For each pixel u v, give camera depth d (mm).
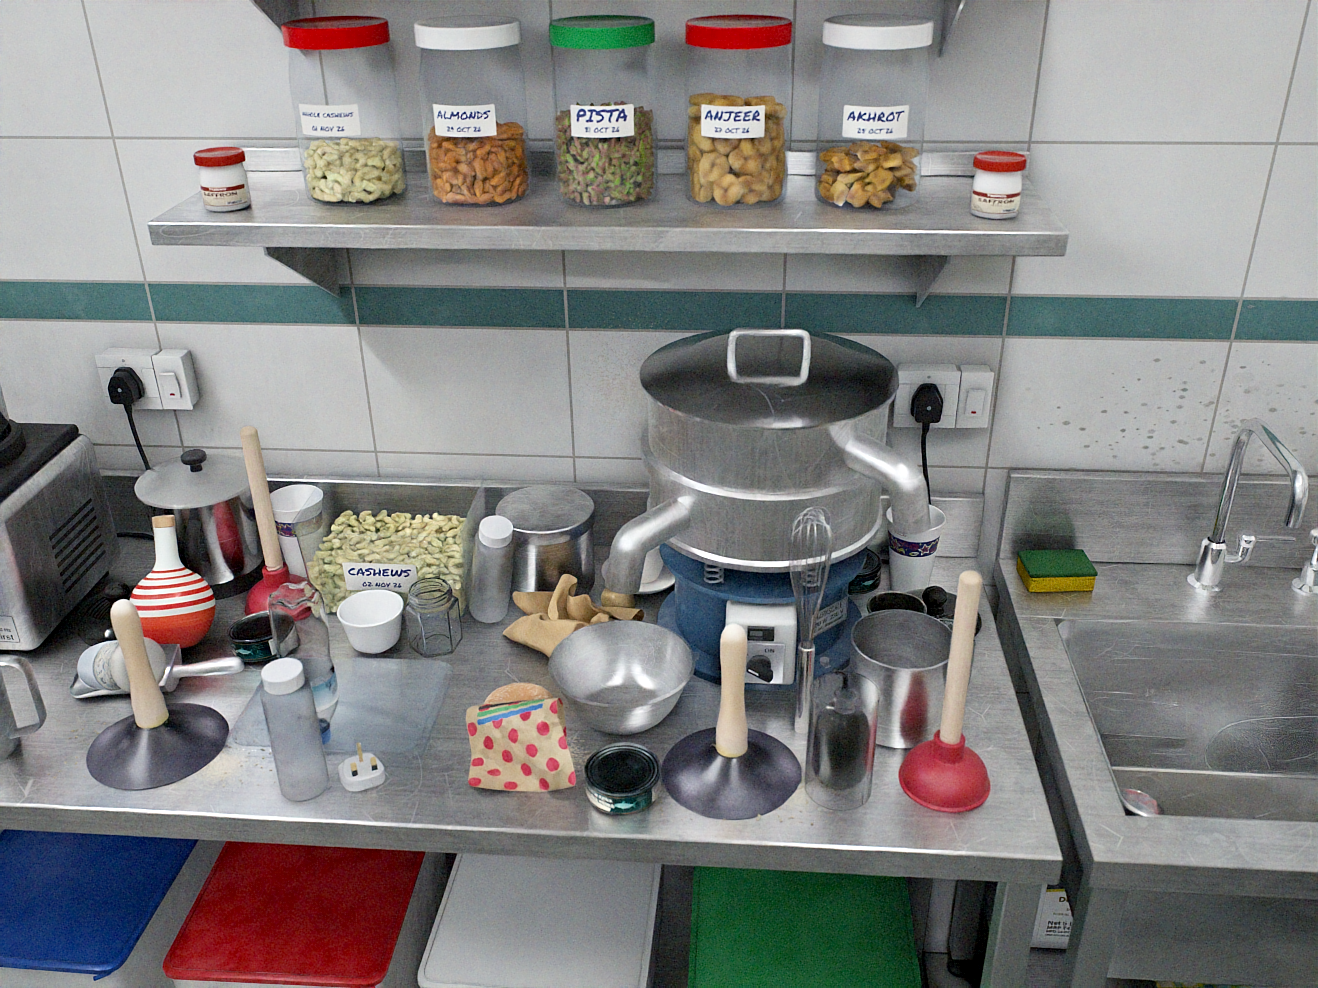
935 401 1610
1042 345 1627
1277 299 1570
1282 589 1685
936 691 1361
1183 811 1661
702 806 1311
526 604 1592
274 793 1345
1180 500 1696
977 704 1468
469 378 1721
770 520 1373
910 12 1442
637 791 1296
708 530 1403
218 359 1740
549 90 1520
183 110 1571
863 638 1442
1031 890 1290
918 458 1722
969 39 1451
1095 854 1248
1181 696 1672
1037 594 1682
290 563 1737
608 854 1295
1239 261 1551
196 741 1406
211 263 1670
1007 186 1319
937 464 1725
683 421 1361
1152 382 1639
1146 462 1696
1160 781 1714
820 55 1473
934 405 1613
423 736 1429
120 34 1531
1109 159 1504
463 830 1296
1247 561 1733
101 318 1724
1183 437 1673
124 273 1688
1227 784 1707
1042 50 1450
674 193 1459
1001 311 1609
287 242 1372
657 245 1338
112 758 1383
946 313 1616
